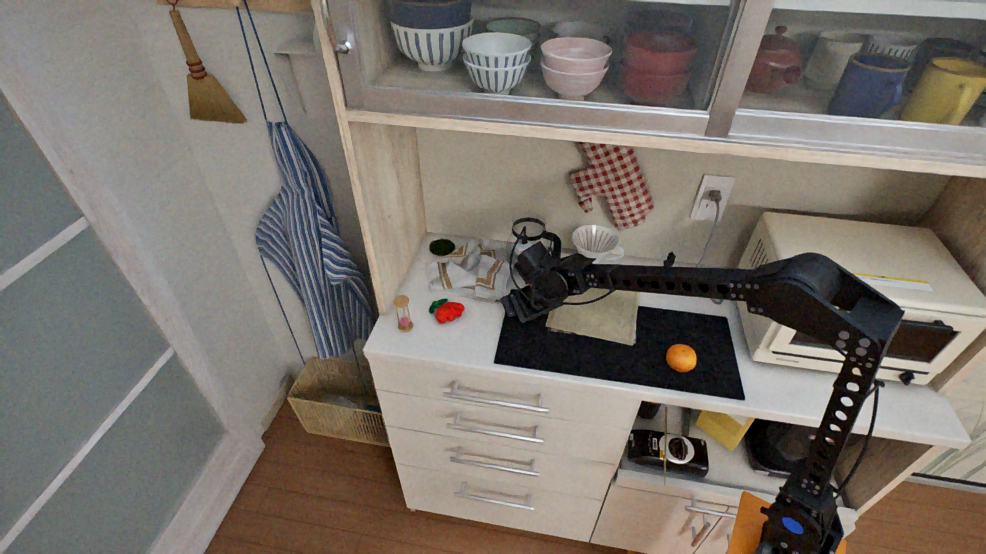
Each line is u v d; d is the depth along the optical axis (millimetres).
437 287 1204
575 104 748
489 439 1240
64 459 1088
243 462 1733
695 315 1147
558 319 1129
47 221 988
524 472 1237
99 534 1202
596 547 1611
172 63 1199
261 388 1855
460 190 1272
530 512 1482
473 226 1343
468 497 1391
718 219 1186
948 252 973
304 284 1511
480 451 1289
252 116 1258
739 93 692
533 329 1111
